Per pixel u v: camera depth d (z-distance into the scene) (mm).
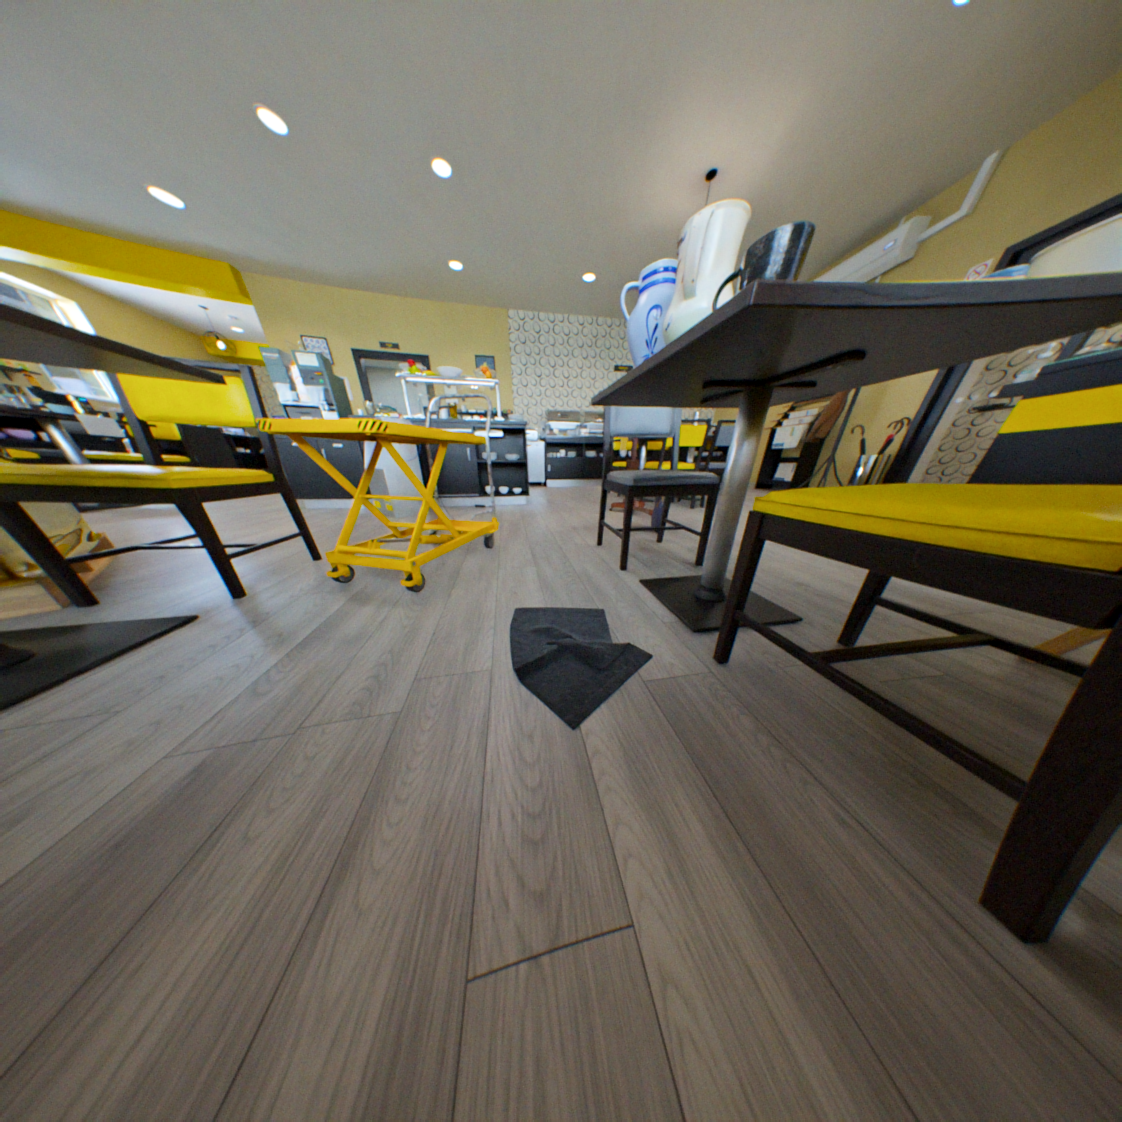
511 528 2226
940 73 2303
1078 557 306
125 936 369
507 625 937
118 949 362
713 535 1001
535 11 1872
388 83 2180
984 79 2385
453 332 4843
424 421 2862
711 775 500
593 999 309
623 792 474
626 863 396
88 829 465
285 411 2834
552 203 2950
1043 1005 334
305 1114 276
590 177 2711
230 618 993
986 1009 326
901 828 447
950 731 598
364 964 332
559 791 475
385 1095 277
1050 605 316
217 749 561
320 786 491
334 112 2361
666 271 748
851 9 1966
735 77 2154
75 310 5056
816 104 2340
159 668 774
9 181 3422
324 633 903
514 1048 290
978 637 607
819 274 4146
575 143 2459
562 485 5466
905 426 3347
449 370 3067
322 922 359
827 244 3659
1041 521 327
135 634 887
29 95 2627
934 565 381
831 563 1478
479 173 2690
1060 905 350
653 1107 271
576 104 2235
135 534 1986
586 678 706
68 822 476
